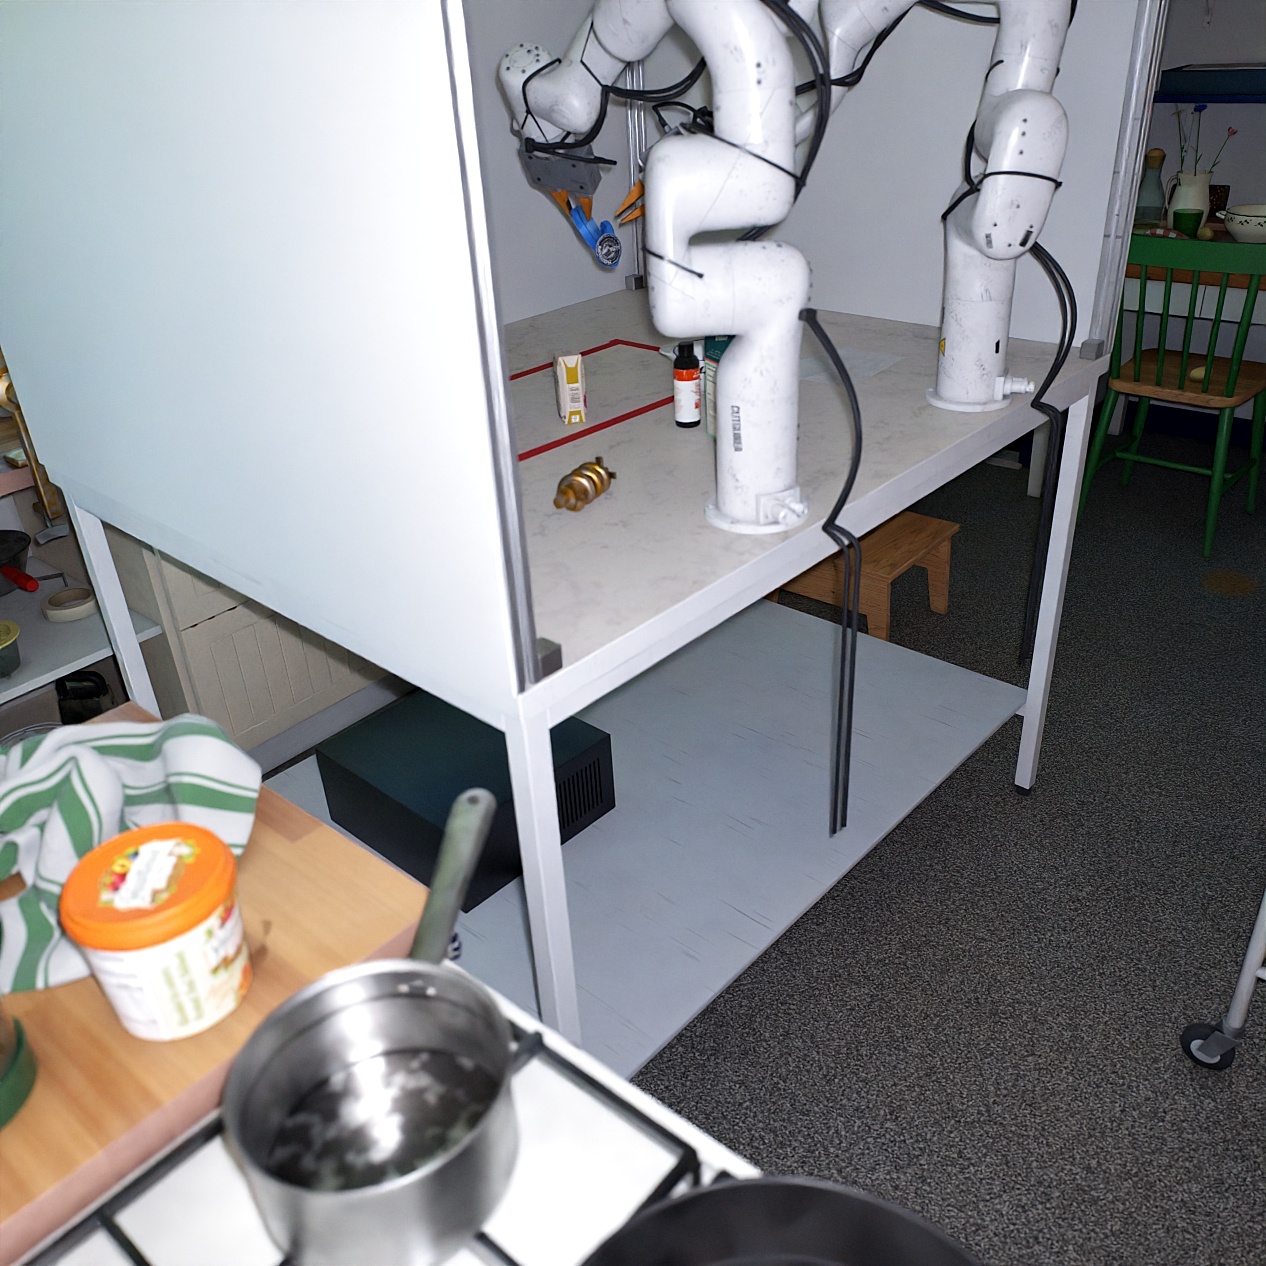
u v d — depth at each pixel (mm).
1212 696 2554
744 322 1199
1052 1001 1818
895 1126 1634
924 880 2079
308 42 847
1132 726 2469
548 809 1120
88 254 1255
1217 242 2781
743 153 1133
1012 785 2311
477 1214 620
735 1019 1820
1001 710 2149
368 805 1828
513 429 917
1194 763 2342
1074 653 2747
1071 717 2511
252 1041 655
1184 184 3289
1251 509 3381
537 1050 751
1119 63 1673
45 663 2052
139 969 739
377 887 907
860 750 2061
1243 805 2217
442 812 1716
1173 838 2144
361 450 1026
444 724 1928
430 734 1904
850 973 1893
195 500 1322
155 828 807
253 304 1054
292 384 1064
